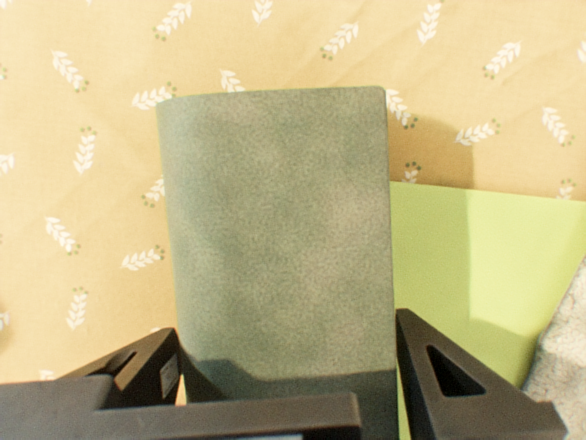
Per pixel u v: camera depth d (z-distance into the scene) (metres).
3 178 0.154
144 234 0.158
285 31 0.150
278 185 0.117
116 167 0.154
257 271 0.120
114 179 0.155
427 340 0.129
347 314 0.122
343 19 0.151
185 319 0.129
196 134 0.116
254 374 0.123
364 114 0.117
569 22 0.153
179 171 0.120
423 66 0.153
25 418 0.091
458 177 0.158
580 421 0.157
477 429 0.105
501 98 0.155
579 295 0.151
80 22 0.148
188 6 0.149
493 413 0.107
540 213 0.156
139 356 0.122
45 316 0.160
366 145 0.118
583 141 0.158
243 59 0.151
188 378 0.133
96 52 0.150
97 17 0.148
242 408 0.088
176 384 0.141
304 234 0.119
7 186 0.154
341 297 0.122
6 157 0.153
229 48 0.151
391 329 0.124
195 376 0.129
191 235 0.121
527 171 0.159
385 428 0.127
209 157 0.116
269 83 0.152
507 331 0.161
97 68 0.150
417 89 0.154
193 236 0.121
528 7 0.152
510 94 0.155
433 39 0.152
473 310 0.160
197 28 0.150
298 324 0.122
